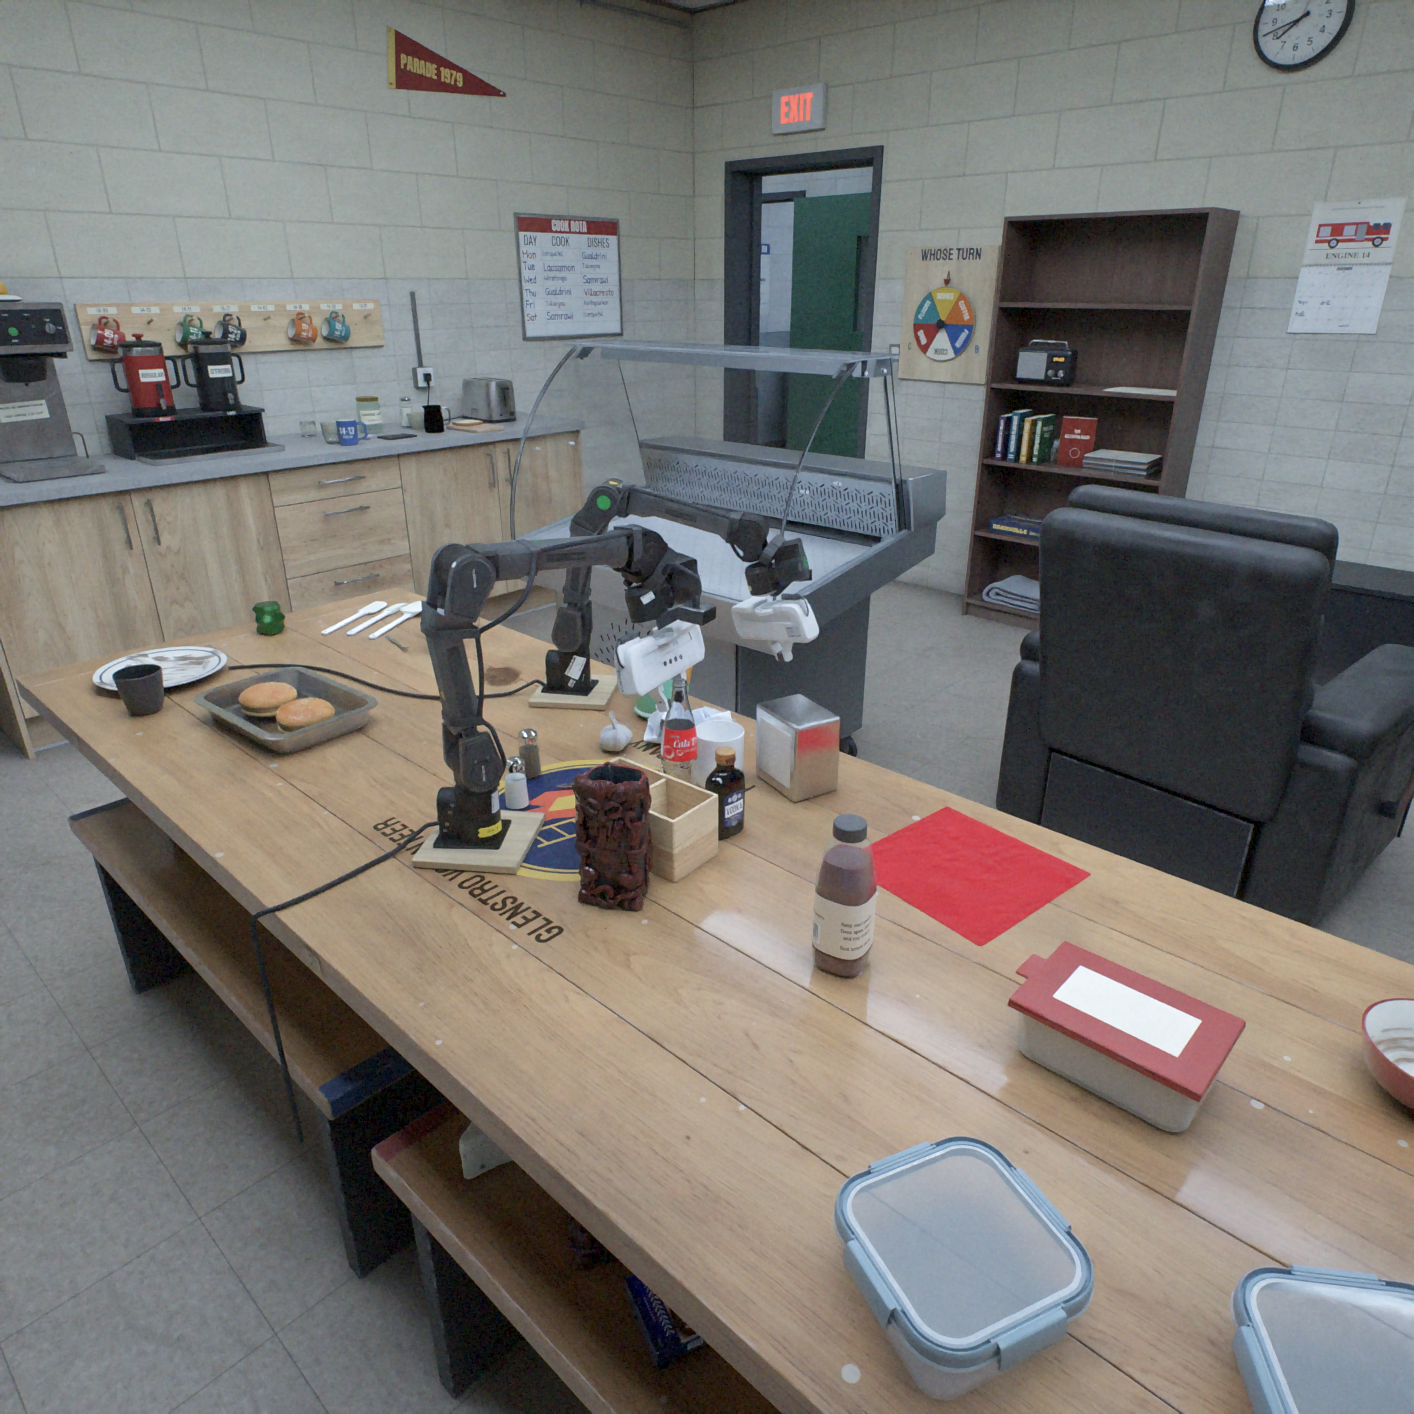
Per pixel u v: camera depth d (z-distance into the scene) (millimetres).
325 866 1409
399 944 1243
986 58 4327
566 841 1471
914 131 4647
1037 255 4402
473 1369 1466
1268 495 4066
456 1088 1041
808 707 1600
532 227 4923
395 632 2351
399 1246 1674
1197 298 3765
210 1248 1682
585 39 4870
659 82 5261
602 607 3084
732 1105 1000
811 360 2761
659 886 1362
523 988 1165
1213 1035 987
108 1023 2193
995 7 4241
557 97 4842
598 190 5164
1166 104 3909
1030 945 1241
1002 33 4252
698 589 1422
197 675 2043
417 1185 1274
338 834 1491
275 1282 1625
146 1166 1839
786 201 7283
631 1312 1117
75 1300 1597
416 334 4615
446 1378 1446
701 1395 1033
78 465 3402
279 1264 1655
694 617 1427
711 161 5495
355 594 4136
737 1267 835
